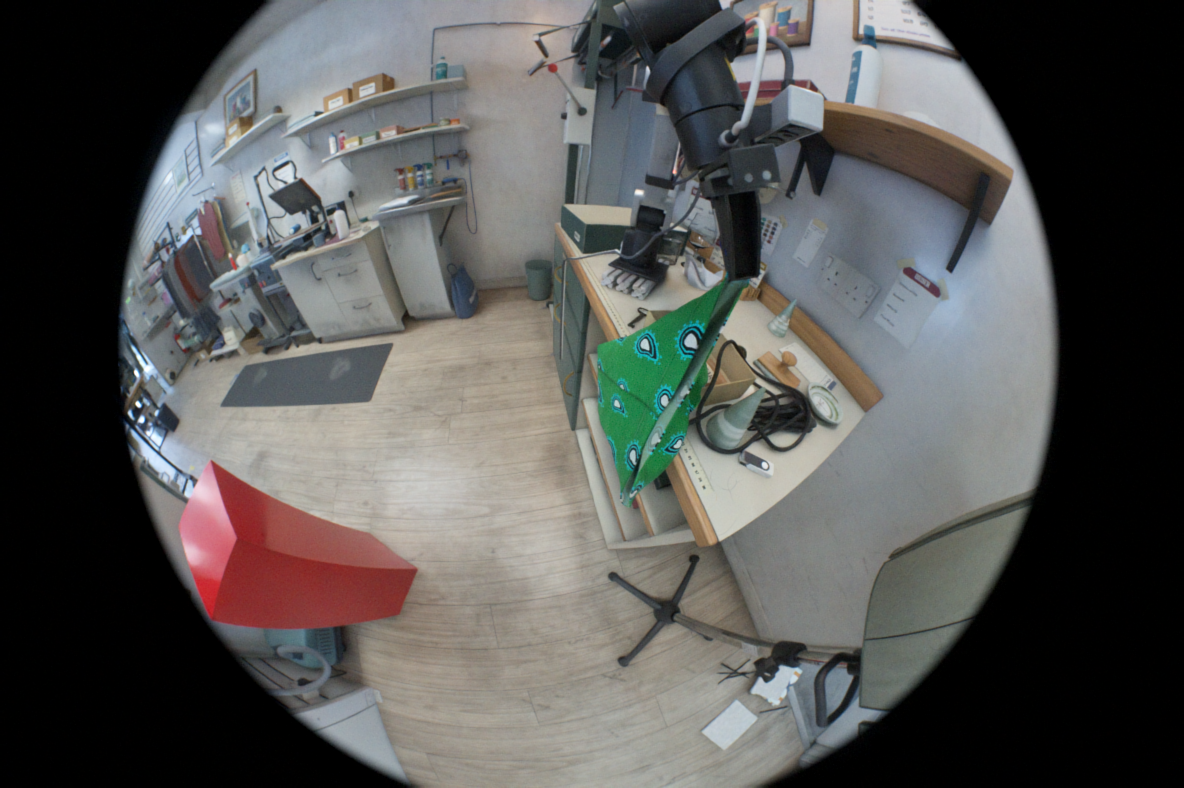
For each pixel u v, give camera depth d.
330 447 0.807
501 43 0.771
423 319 1.686
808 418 0.267
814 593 0.306
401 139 0.981
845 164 0.264
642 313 0.458
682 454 0.257
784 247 0.504
